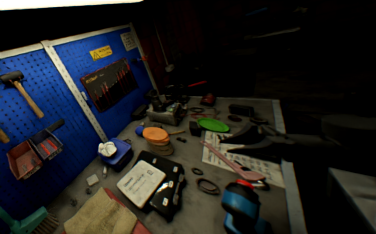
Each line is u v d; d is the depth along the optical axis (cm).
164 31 167.9
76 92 78.2
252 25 236.7
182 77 154.5
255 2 221.3
